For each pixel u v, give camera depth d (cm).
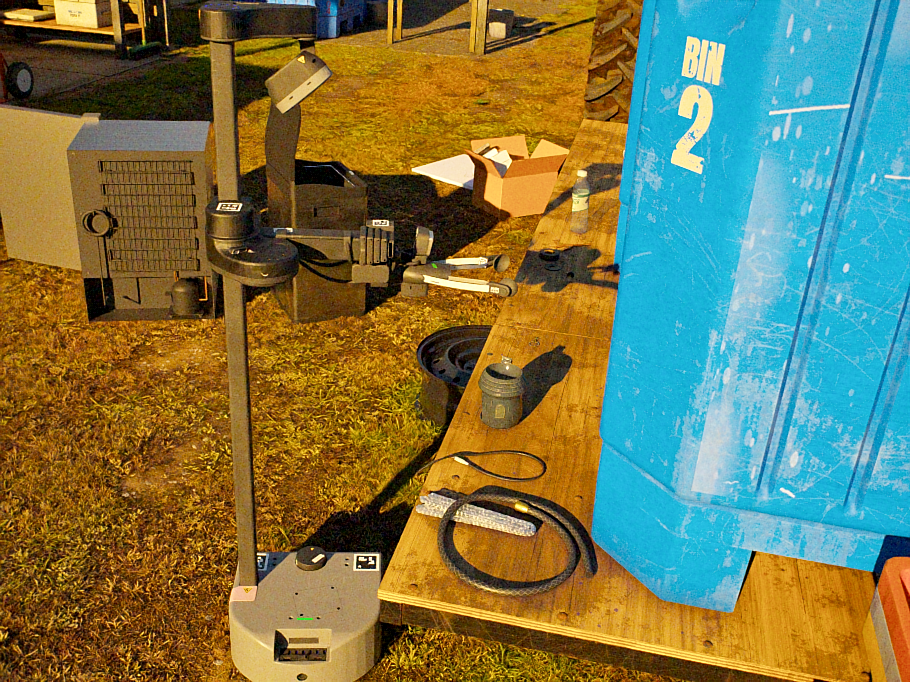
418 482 280.7
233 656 211.2
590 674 217.6
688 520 146.5
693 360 135.7
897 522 138.1
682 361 137.7
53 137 377.1
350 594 214.6
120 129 358.1
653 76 130.6
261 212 484.9
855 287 124.2
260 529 257.5
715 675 148.4
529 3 1322.1
